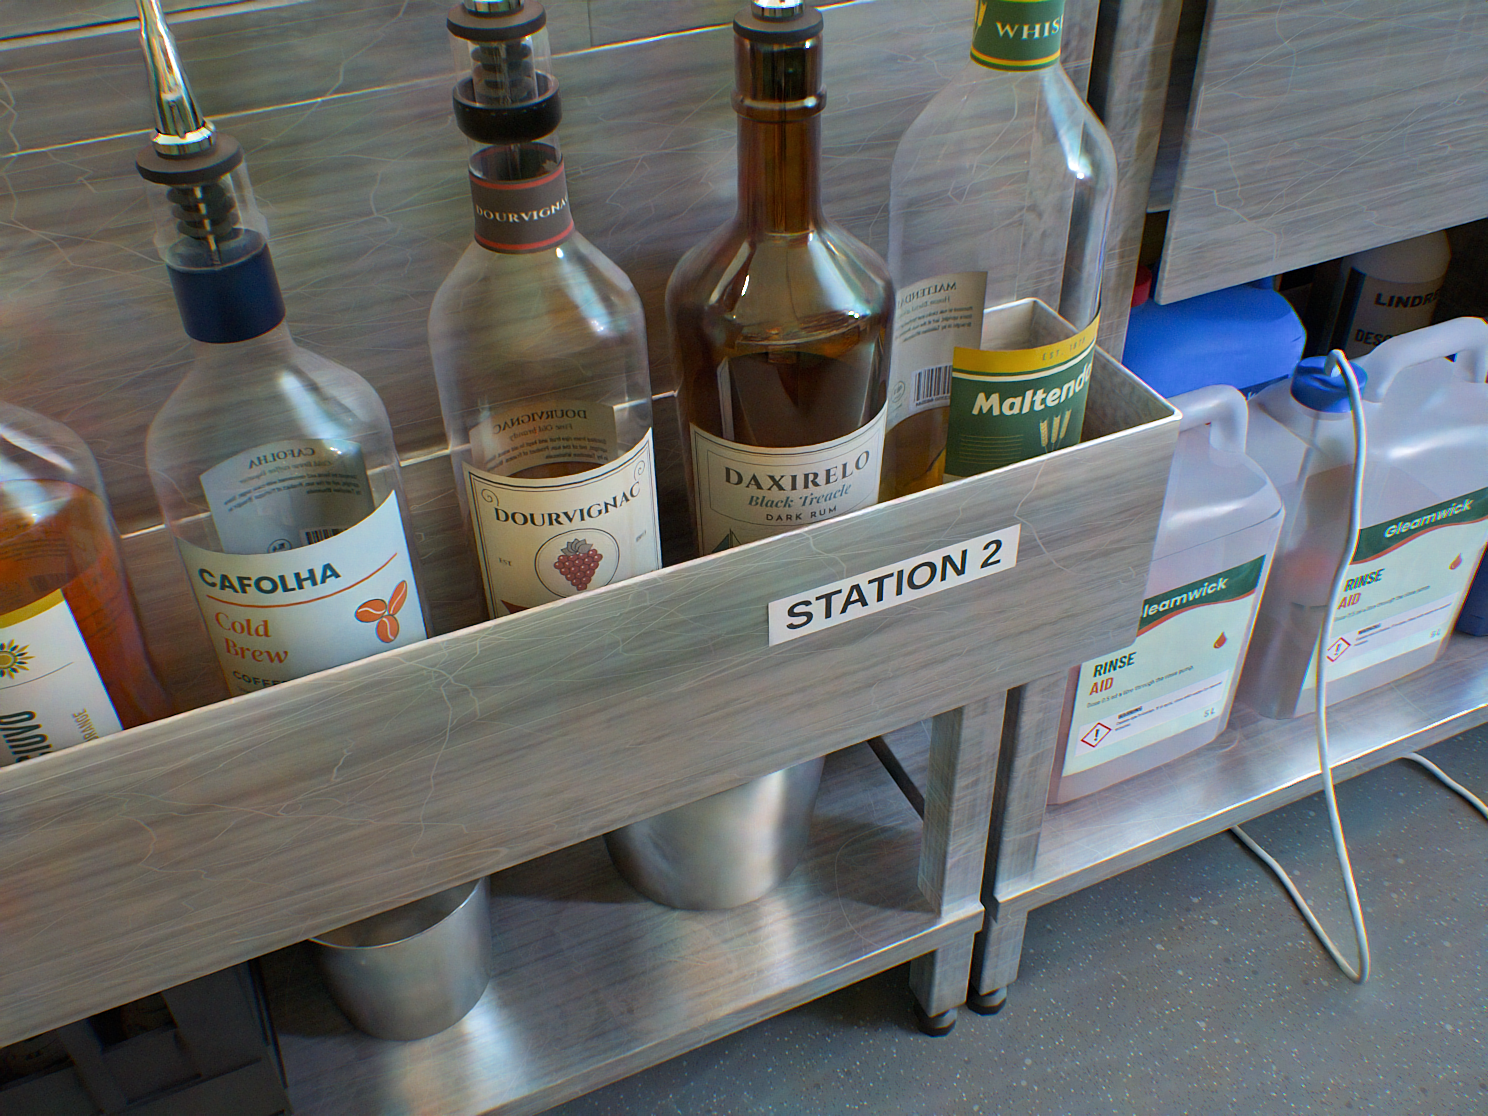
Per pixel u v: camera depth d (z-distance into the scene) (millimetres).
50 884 470
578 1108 1021
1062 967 1102
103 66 435
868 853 1002
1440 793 1226
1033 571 588
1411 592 1039
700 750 567
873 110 556
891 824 1022
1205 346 1070
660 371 586
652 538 527
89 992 506
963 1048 1050
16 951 481
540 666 504
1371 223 713
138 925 497
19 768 439
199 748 463
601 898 978
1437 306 1379
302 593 462
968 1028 1063
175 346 495
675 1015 907
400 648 476
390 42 465
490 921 902
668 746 557
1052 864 991
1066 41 591
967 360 536
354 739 488
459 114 429
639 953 943
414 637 507
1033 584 593
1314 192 684
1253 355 1085
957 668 605
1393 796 1225
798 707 576
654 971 932
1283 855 1179
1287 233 692
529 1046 892
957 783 875
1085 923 1132
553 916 967
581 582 512
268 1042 811
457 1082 874
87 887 477
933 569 560
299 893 520
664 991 920
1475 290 1334
